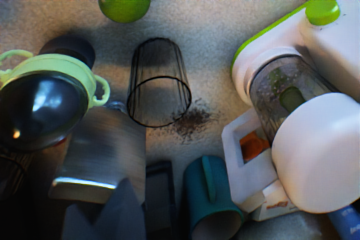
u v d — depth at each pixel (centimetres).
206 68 40.3
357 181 26.0
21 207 34.1
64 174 25.1
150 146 41.9
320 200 25.3
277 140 26.7
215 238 40.7
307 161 23.2
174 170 45.1
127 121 35.1
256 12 39.7
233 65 39.2
